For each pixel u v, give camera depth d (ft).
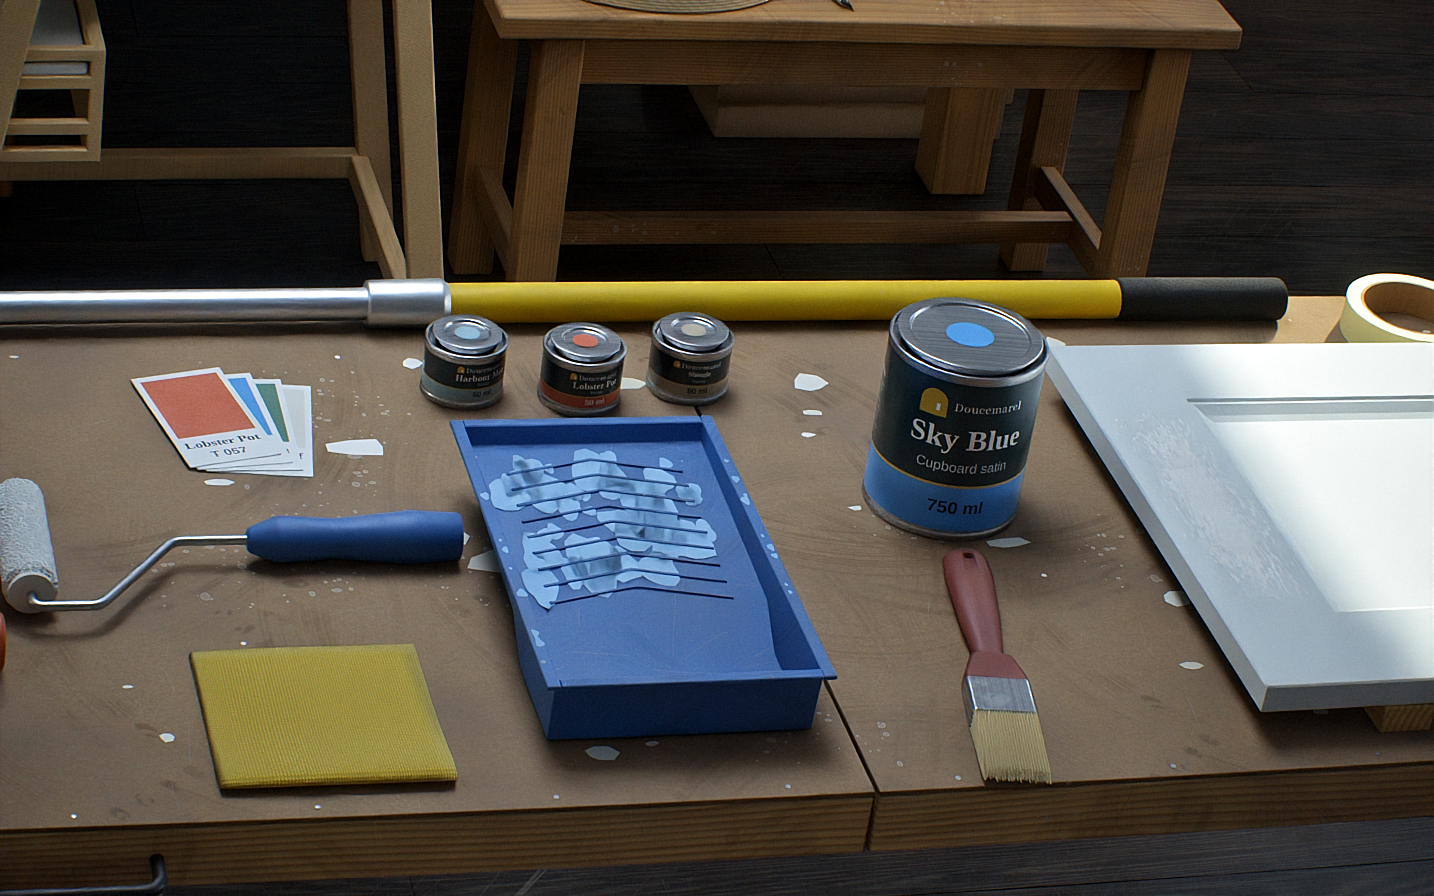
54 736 6.332
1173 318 8.228
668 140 14.320
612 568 6.890
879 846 6.590
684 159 14.190
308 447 7.286
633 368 7.743
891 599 7.082
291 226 13.288
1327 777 6.783
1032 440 7.697
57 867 6.154
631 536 6.987
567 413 7.531
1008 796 6.604
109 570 6.811
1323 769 6.769
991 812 6.614
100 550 6.866
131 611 6.703
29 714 6.379
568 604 6.779
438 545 6.933
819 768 6.558
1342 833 10.798
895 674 6.856
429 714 6.516
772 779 6.510
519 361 7.705
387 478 7.228
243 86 14.262
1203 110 15.266
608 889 10.115
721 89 14.263
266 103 14.155
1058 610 7.126
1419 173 15.017
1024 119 13.517
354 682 6.571
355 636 6.731
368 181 12.707
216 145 13.784
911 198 14.152
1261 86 15.574
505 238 12.463
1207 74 15.605
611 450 7.227
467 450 7.075
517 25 11.598
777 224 12.859
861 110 14.497
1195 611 7.188
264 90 14.254
